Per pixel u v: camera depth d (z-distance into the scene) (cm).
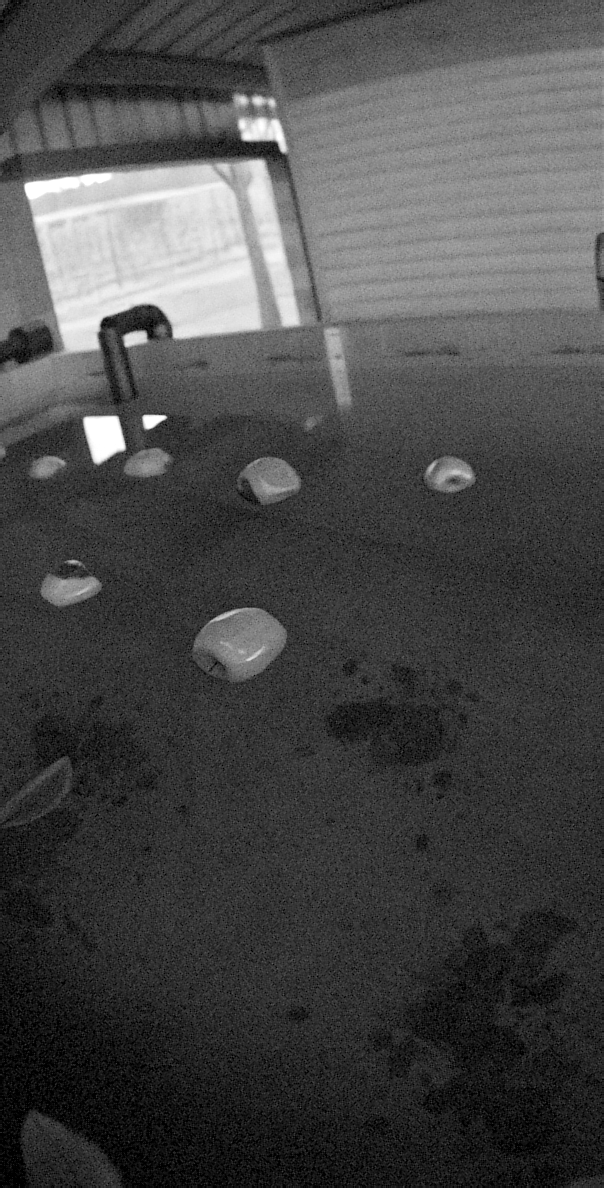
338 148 335.7
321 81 322.7
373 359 137.5
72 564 73.8
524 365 118.5
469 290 327.4
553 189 278.6
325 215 357.8
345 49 305.7
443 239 324.9
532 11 240.8
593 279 285.3
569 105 254.1
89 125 451.4
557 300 301.2
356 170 335.3
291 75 330.3
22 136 405.0
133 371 179.2
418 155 311.9
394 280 350.8
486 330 120.4
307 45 316.5
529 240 297.3
